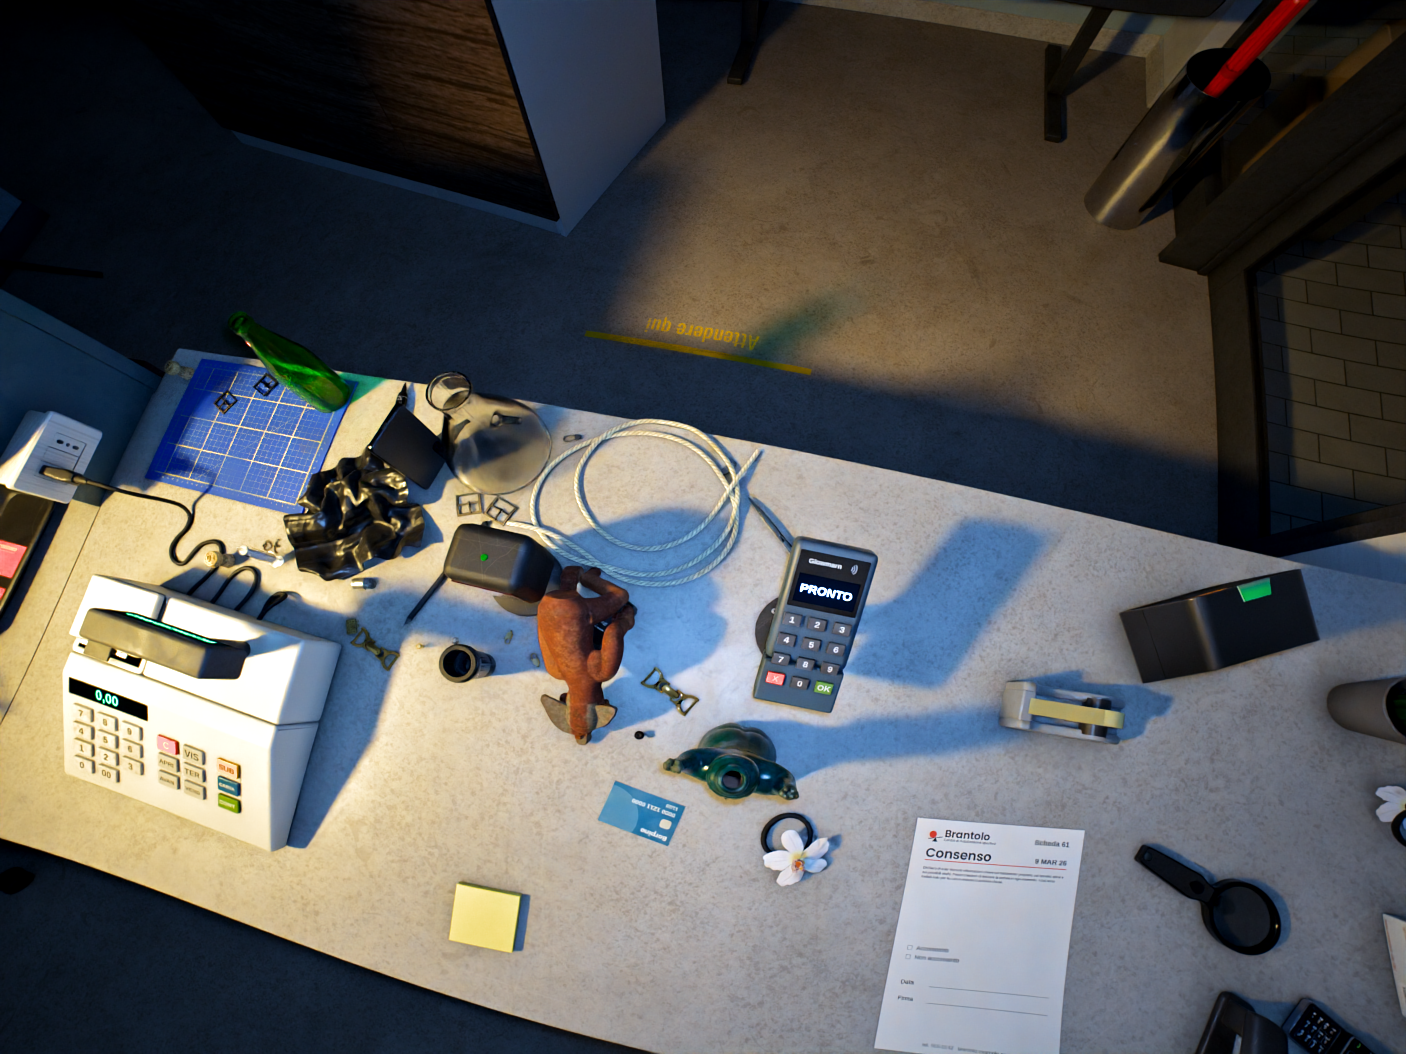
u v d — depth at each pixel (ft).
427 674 2.463
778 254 5.750
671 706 2.399
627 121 5.655
